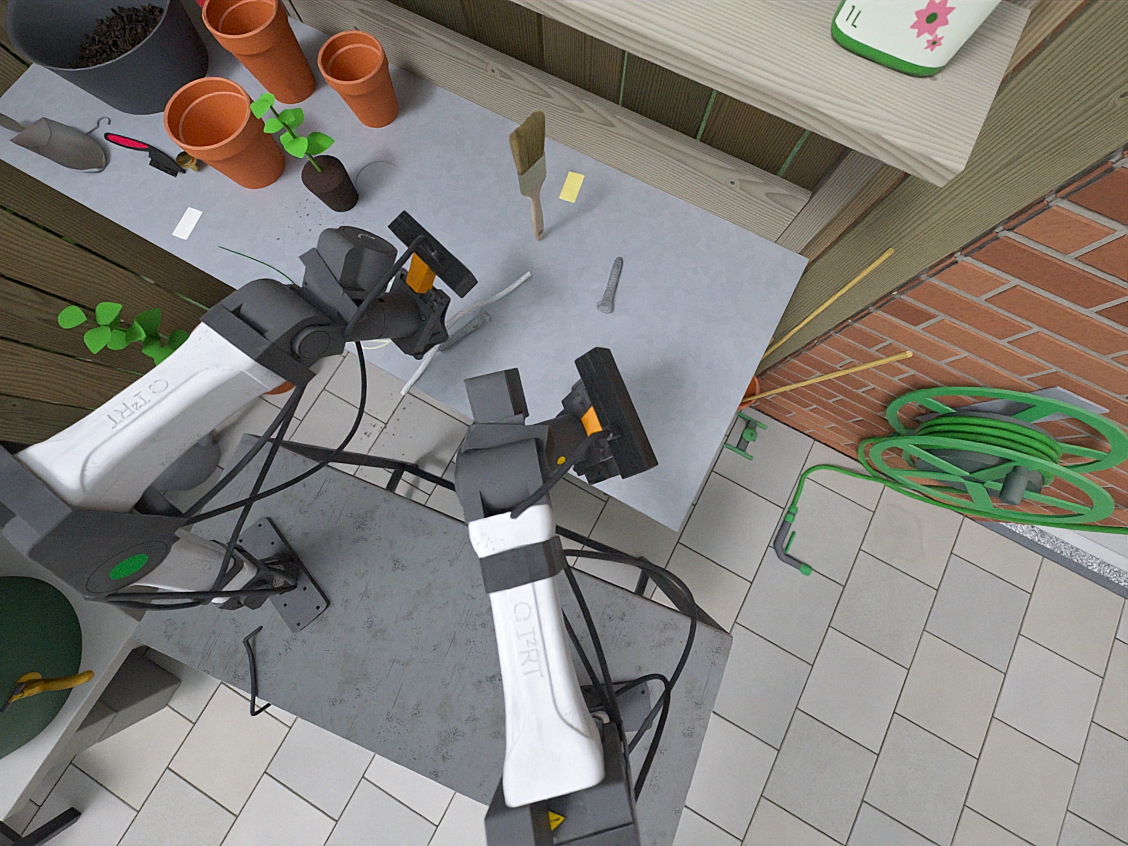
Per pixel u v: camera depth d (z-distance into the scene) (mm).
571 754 252
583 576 683
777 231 680
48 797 1320
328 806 1311
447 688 653
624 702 639
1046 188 501
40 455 295
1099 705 1351
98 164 736
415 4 710
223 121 696
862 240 688
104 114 759
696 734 639
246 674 658
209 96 663
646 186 724
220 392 345
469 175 730
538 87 660
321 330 379
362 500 709
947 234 609
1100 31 376
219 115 687
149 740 1349
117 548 329
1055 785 1309
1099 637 1390
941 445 814
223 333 345
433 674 657
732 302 682
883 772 1319
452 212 717
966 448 780
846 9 316
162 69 705
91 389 1224
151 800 1316
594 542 1329
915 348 852
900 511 1471
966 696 1359
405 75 772
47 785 1326
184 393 326
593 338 671
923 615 1406
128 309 1211
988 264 620
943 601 1414
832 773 1319
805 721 1347
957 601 1414
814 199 596
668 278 691
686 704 647
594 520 1471
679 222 710
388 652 663
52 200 969
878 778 1316
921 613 1407
